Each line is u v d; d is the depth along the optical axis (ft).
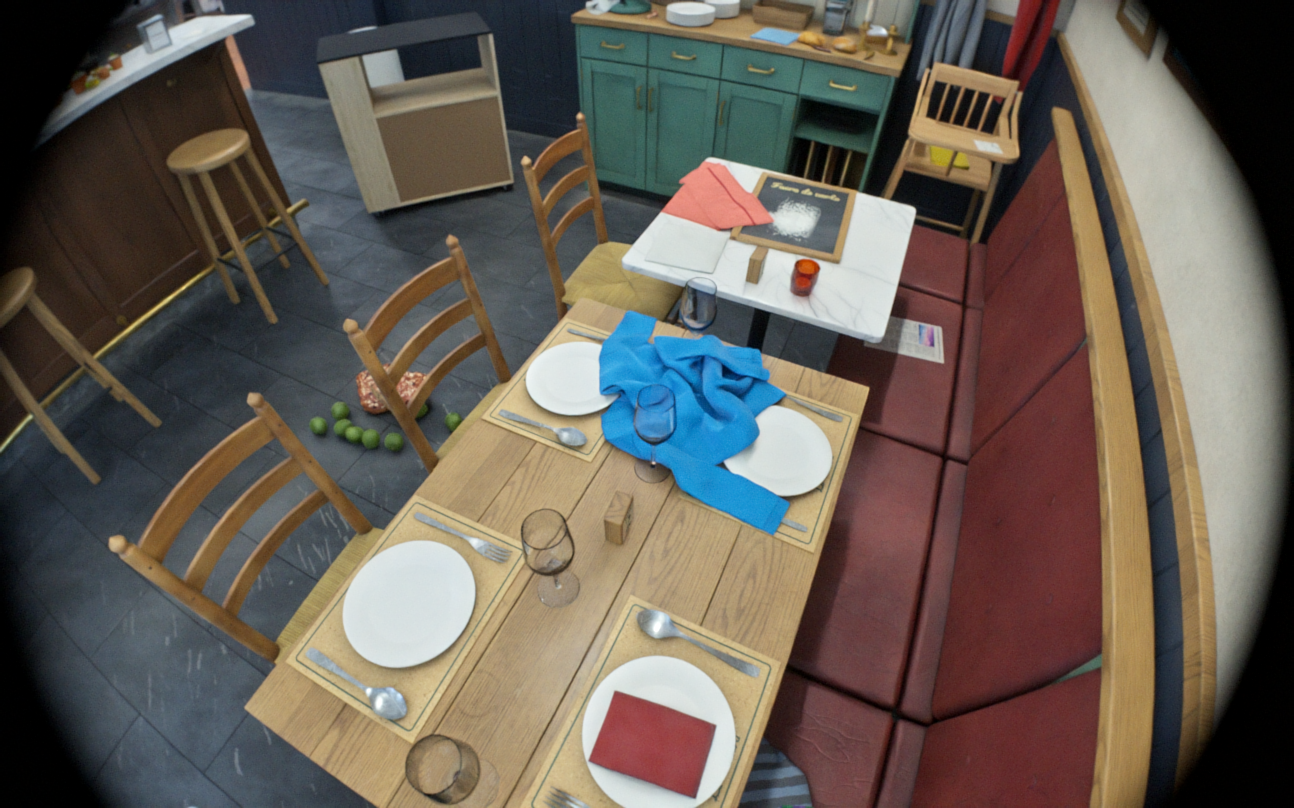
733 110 8.190
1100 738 1.789
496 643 2.818
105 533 5.828
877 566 4.067
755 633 2.853
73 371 6.312
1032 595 2.871
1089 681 2.157
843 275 4.744
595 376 3.927
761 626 2.876
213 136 6.817
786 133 8.073
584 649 2.804
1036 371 3.971
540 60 10.630
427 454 4.606
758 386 3.838
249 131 8.156
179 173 6.356
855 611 3.856
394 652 2.716
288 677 2.678
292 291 8.554
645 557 3.120
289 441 3.521
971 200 8.246
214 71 7.297
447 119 9.005
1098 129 4.445
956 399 5.128
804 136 8.082
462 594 2.911
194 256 8.099
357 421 6.898
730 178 5.760
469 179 9.903
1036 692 2.480
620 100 8.835
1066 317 3.813
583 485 3.414
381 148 8.921
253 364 7.539
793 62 7.325
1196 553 1.904
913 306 5.935
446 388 7.246
